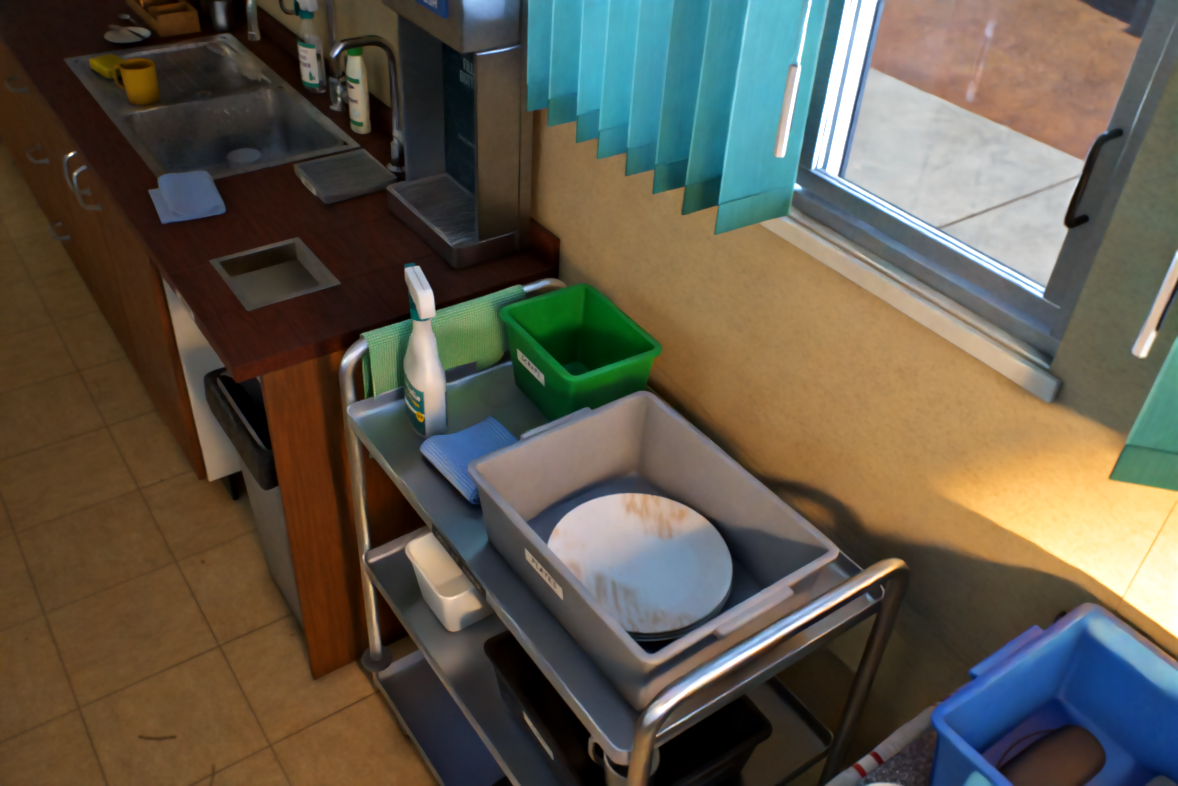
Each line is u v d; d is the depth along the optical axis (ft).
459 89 6.667
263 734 7.070
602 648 4.152
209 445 8.337
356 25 8.053
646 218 5.685
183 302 6.189
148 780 6.761
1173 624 3.777
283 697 7.310
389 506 6.916
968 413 4.254
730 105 4.393
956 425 4.327
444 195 6.955
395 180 7.329
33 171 11.401
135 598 7.945
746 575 4.736
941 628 4.790
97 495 8.801
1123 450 3.225
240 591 8.050
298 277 7.977
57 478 8.941
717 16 4.071
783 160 4.431
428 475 5.183
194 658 7.535
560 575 4.119
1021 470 4.123
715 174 4.572
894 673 5.172
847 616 4.592
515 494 4.822
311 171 7.346
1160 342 3.476
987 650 4.592
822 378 4.918
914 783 3.754
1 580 8.021
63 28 9.556
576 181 6.153
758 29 3.960
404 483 4.997
